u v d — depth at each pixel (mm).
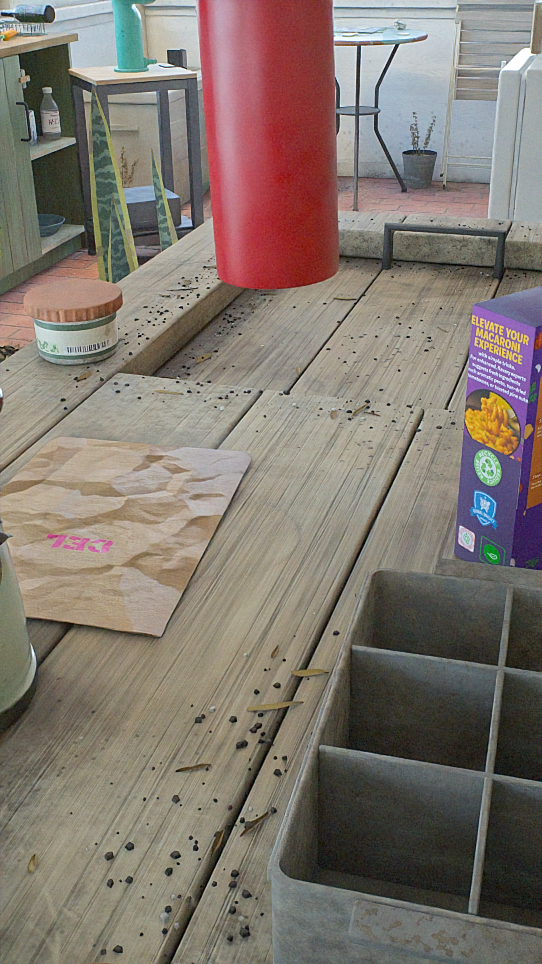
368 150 5260
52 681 439
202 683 436
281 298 971
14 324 3450
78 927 331
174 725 414
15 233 3671
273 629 469
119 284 917
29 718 419
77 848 360
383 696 372
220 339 879
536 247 1016
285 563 516
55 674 443
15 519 552
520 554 489
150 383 720
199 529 542
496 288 990
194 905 342
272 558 521
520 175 2575
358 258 1081
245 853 357
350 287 996
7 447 636
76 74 3762
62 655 454
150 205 3887
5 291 3751
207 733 409
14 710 413
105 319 747
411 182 5082
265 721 415
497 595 401
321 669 441
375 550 526
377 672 368
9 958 322
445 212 4671
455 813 320
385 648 427
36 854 358
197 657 452
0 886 346
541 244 1014
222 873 349
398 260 1080
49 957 322
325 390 780
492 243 1027
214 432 650
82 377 730
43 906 339
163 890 343
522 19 4711
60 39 3767
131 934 329
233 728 412
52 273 3947
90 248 4129
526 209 2607
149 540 532
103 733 410
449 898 335
